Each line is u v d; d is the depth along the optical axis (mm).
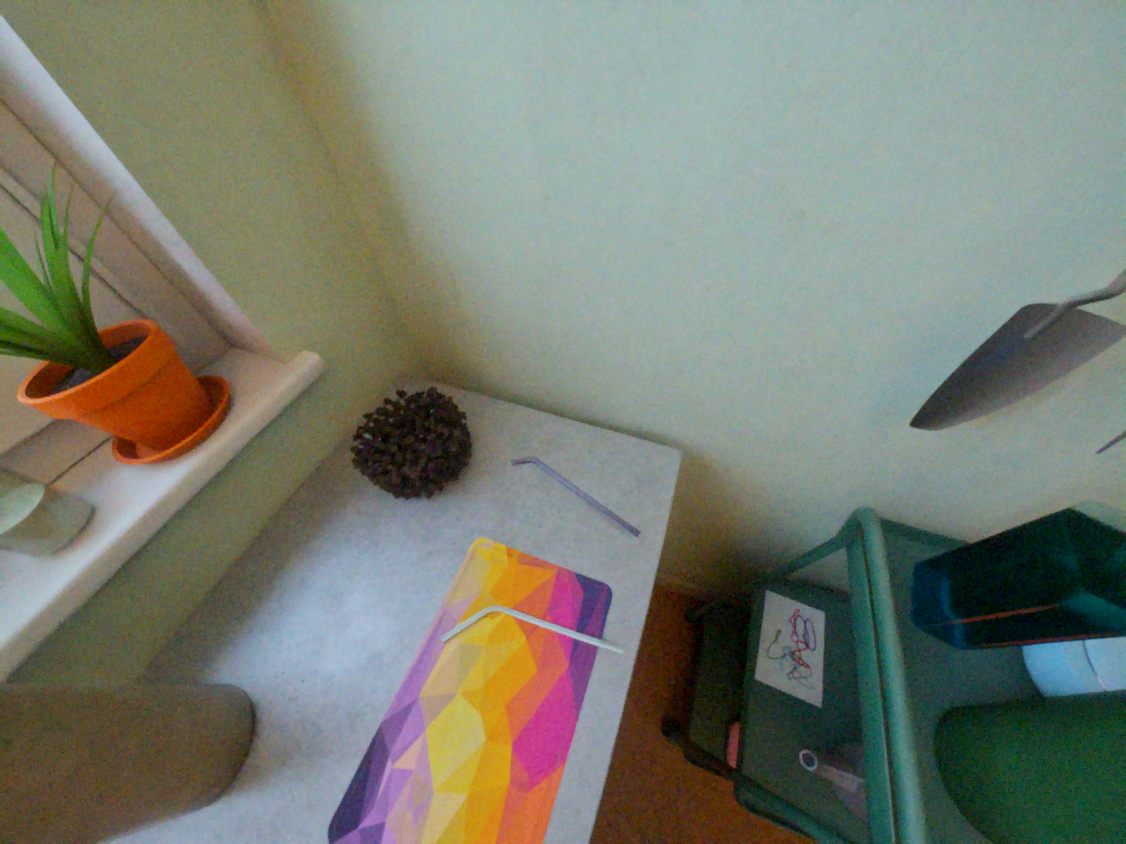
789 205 250
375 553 387
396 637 328
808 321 312
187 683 299
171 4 214
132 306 314
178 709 225
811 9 170
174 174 249
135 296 314
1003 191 190
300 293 385
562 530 398
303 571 374
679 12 192
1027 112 162
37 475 281
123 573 279
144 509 270
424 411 432
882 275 257
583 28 215
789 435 429
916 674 323
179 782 209
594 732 272
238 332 380
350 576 370
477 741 271
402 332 570
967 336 260
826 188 232
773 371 370
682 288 341
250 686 298
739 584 882
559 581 359
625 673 301
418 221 398
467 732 275
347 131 337
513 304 446
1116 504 304
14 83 194
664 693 905
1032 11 138
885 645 262
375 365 533
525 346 499
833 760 429
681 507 679
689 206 281
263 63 279
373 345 518
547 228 347
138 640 299
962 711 279
